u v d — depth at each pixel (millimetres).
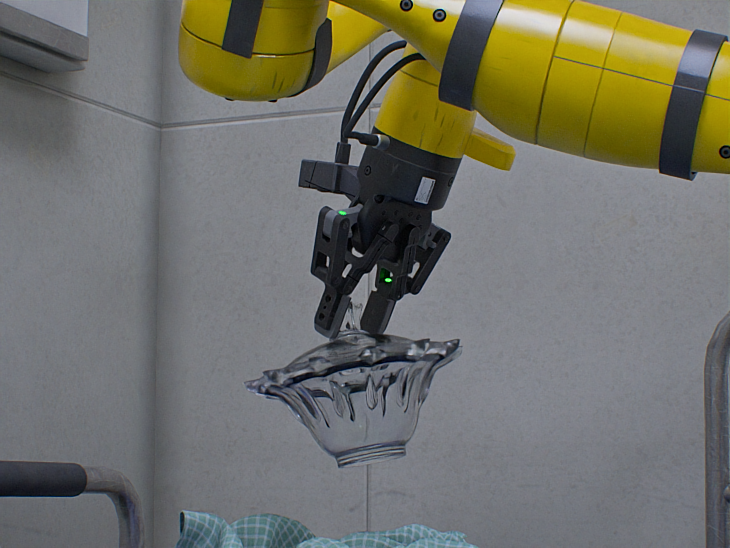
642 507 1714
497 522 1776
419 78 1355
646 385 1727
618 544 1719
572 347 1764
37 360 1763
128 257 1927
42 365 1771
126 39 1944
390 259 1415
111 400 1882
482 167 1829
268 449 1896
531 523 1760
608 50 1025
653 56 1022
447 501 1801
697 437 1699
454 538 1346
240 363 1923
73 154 1839
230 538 1218
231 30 1069
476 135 1407
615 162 1057
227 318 1936
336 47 1159
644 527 1710
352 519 1844
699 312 1713
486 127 1832
